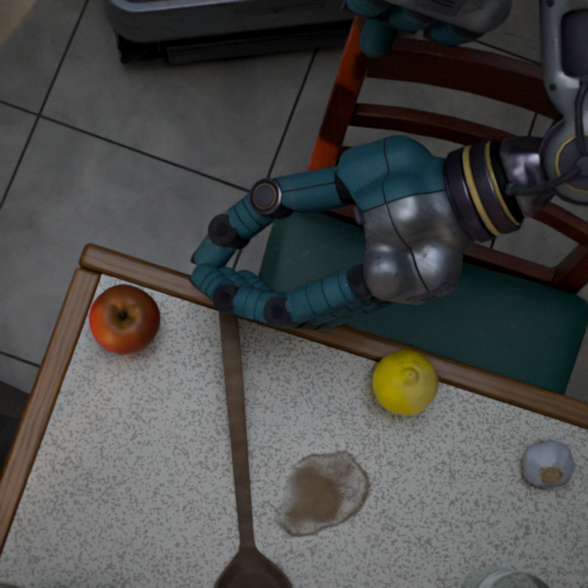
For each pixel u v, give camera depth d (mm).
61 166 1971
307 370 1192
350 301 1002
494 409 1199
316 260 1484
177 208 1974
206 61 2021
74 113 1988
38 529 1146
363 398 1191
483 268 1511
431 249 991
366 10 925
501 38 2069
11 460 1154
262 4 1768
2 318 1922
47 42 2006
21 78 1992
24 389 1905
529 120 2047
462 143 1327
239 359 1133
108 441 1165
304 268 1481
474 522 1179
